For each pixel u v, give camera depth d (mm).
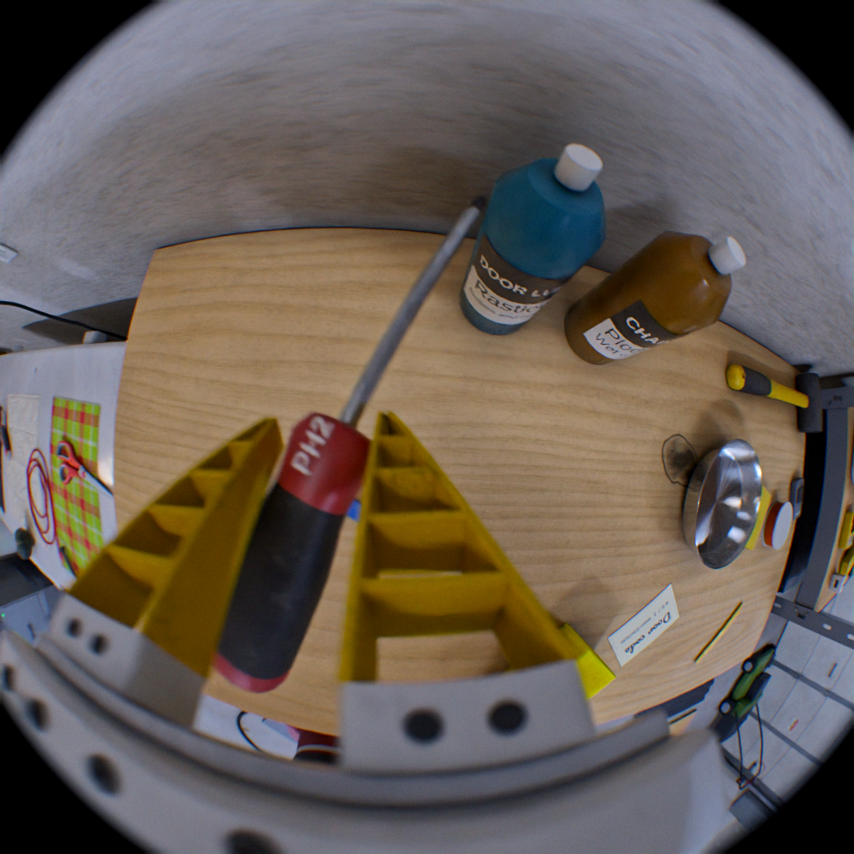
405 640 264
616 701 278
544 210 118
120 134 71
